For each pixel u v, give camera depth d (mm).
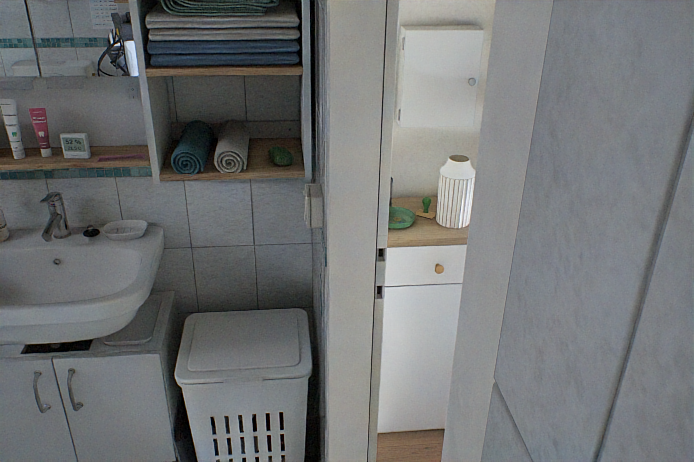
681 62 148
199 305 2154
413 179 2191
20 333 1636
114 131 1835
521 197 261
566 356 215
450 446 391
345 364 1511
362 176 1288
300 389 1842
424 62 1926
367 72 1190
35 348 2152
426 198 2032
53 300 1857
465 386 353
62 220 1885
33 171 1879
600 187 188
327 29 1198
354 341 1481
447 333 2118
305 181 1982
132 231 1939
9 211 1928
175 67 1520
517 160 264
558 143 215
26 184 1894
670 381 157
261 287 2146
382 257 1420
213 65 1536
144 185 1934
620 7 174
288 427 1910
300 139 1880
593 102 191
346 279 1399
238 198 1985
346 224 1335
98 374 1839
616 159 179
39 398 1805
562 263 216
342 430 1609
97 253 1873
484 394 319
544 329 233
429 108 1996
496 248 293
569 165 208
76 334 1663
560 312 219
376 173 1288
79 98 1782
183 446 2061
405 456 2274
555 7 214
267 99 1849
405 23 1943
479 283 321
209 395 1813
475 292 328
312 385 2369
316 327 1972
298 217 2038
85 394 1868
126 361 1827
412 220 1979
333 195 1301
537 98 241
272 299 2173
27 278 1880
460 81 1965
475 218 324
